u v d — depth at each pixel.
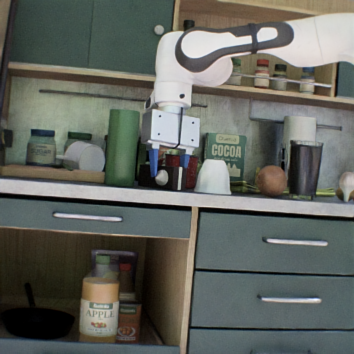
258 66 2.044
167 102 1.527
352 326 1.550
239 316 1.494
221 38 1.425
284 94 1.963
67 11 1.837
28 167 1.593
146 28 1.882
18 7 1.810
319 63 1.462
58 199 1.873
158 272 1.848
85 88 2.060
